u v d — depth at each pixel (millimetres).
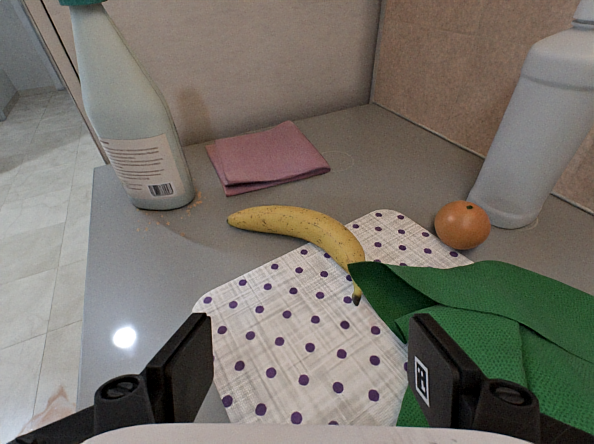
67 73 433
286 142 501
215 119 560
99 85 293
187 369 102
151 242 353
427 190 407
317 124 581
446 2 440
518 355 192
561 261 307
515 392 79
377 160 472
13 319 1323
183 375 99
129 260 333
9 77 3544
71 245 1662
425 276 266
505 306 226
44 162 2395
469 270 278
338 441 56
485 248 325
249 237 352
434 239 334
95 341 262
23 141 2708
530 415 71
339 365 236
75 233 1736
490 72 415
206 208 397
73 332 1263
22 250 1648
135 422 71
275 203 399
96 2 261
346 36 575
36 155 2492
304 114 634
